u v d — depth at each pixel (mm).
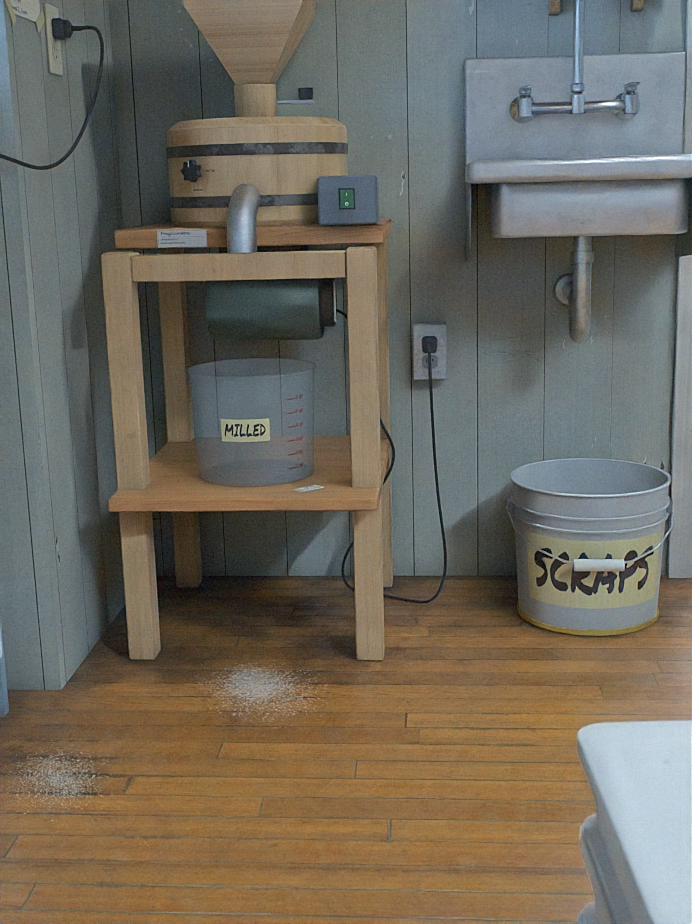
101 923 1442
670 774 951
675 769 959
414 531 2661
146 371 2625
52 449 2082
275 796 1730
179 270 2081
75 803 1726
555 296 2520
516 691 2062
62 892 1508
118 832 1645
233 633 2365
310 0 2275
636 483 2466
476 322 2548
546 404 2575
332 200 2136
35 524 2054
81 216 2262
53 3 2108
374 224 2167
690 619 2374
